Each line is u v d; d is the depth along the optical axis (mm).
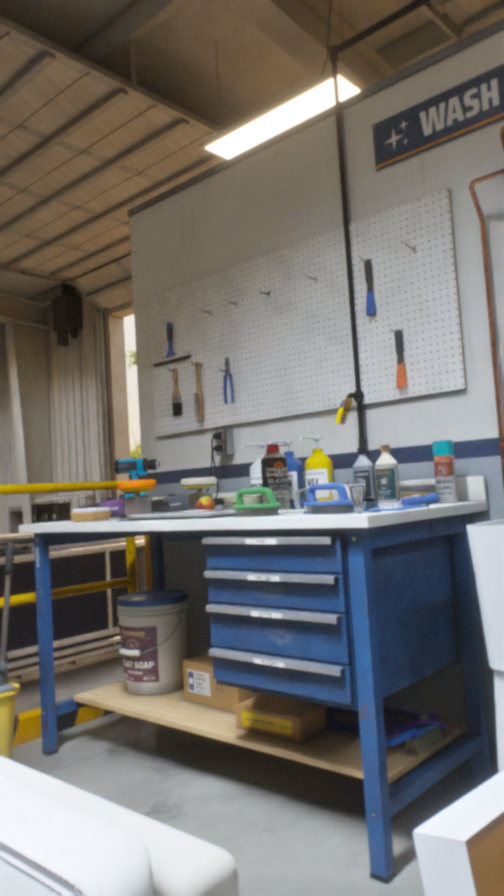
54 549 4669
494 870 1286
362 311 2520
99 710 3109
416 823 1964
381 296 2467
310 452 2698
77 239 7359
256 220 2901
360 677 1729
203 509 2588
